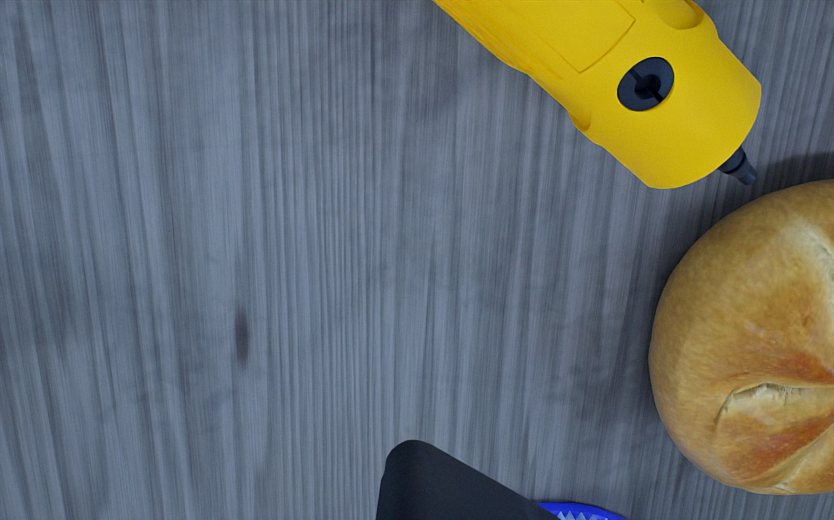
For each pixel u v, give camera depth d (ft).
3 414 1.165
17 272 1.088
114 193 1.067
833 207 1.149
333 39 1.036
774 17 1.117
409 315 1.207
